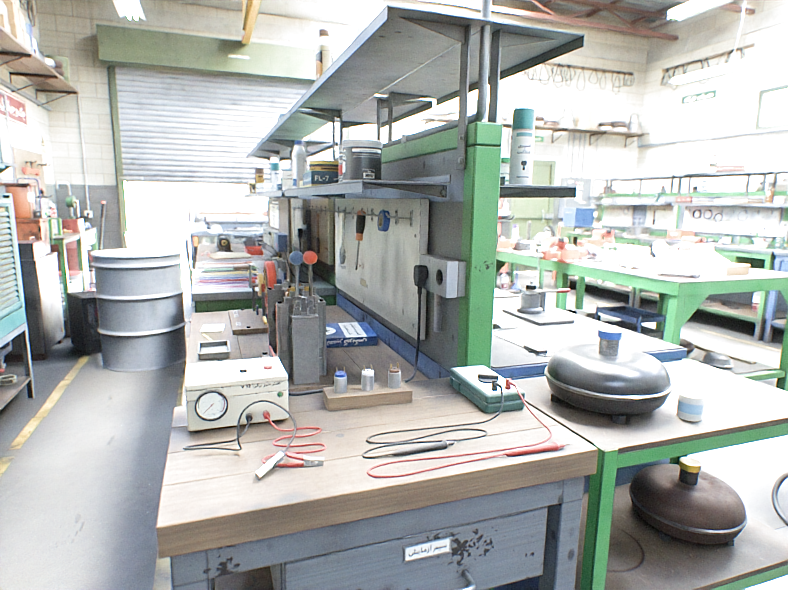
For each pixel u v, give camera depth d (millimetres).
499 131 1153
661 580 1062
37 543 1938
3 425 2931
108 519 2089
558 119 9093
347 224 2083
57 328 4422
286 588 724
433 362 1380
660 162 9741
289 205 2443
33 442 2734
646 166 10054
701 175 6407
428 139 1371
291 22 7696
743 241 5760
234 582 1452
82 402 3277
